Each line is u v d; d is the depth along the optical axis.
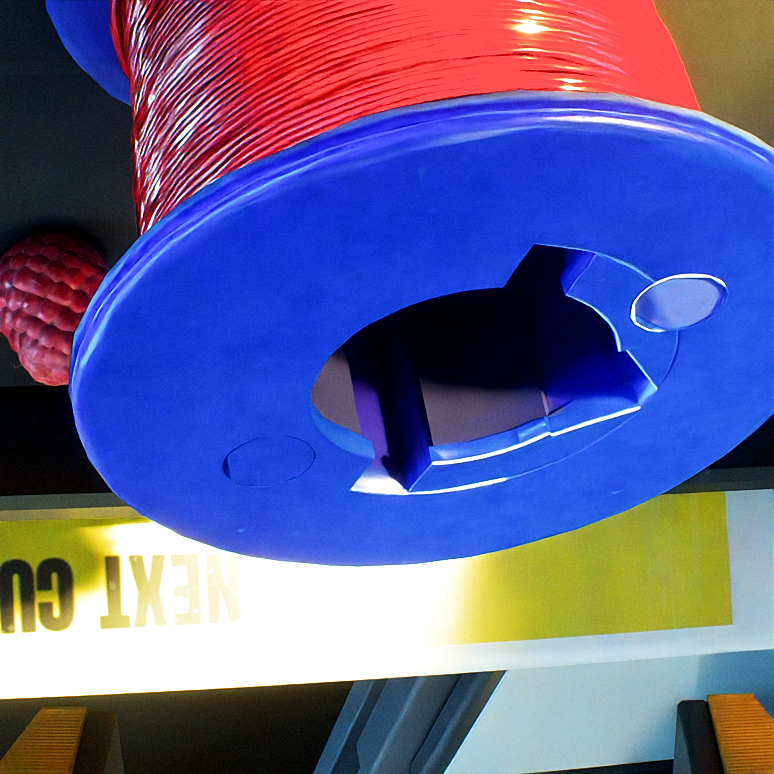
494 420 0.244
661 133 0.192
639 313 0.221
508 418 0.244
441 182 0.192
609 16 0.218
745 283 0.217
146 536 0.364
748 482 0.383
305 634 0.370
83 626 0.359
